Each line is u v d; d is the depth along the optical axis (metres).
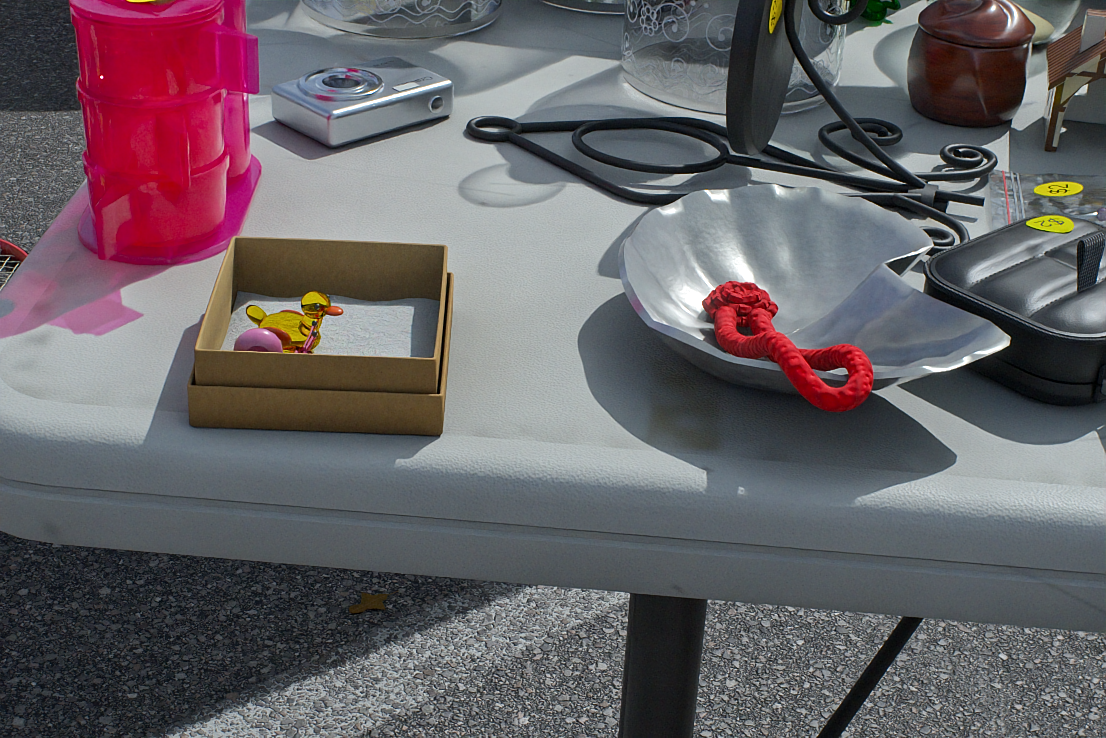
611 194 0.854
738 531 0.645
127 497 0.660
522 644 1.766
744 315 0.727
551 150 0.896
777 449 0.663
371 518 0.656
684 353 0.682
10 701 1.658
